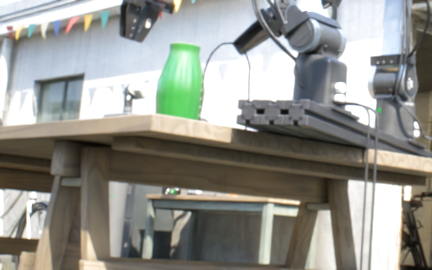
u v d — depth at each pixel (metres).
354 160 1.652
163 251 6.675
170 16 7.571
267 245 5.496
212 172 1.794
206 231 6.632
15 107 9.207
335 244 1.941
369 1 5.988
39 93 9.067
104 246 1.536
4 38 9.428
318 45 1.572
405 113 1.971
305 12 1.576
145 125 1.366
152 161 1.700
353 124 1.596
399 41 2.016
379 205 5.593
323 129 1.462
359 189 5.682
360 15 6.017
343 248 1.934
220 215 6.561
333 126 1.504
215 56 7.017
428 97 10.557
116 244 5.945
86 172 1.566
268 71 6.540
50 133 1.566
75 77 8.625
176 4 7.139
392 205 5.670
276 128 1.459
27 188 2.687
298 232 2.027
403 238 8.000
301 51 1.563
